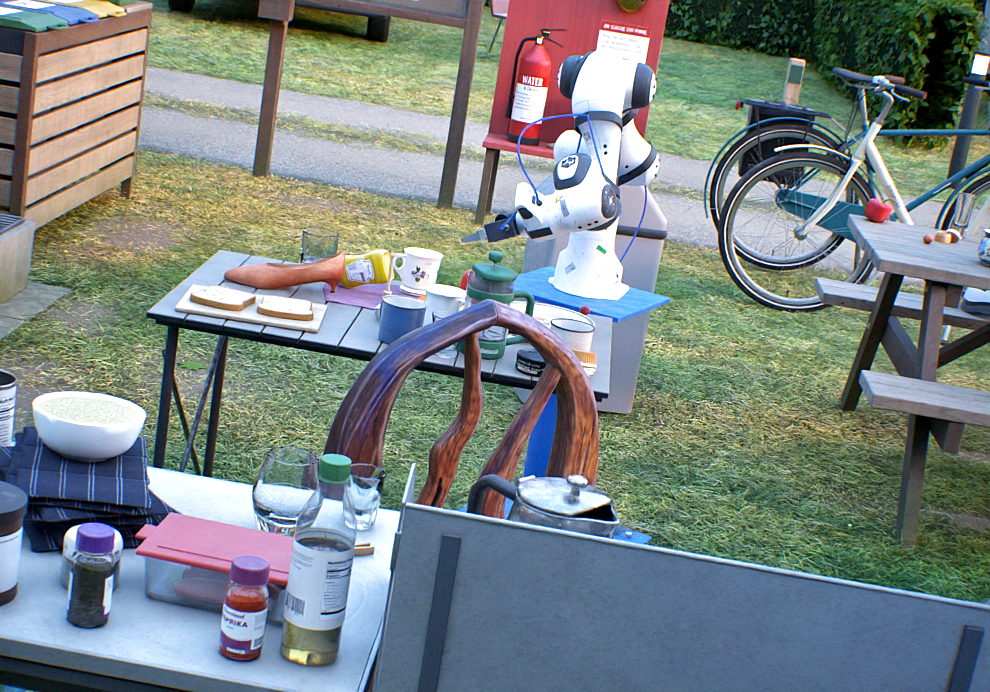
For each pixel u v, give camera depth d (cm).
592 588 162.4
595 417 308.9
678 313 702.5
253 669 169.8
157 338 550.3
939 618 160.4
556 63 813.6
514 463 304.8
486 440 496.7
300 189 828.4
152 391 498.2
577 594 162.7
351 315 345.6
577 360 303.9
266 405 503.0
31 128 597.9
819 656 162.4
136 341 543.9
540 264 535.8
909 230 539.1
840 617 161.2
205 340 554.7
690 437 537.8
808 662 162.6
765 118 802.9
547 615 163.5
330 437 285.6
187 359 534.1
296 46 1397.0
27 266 577.5
